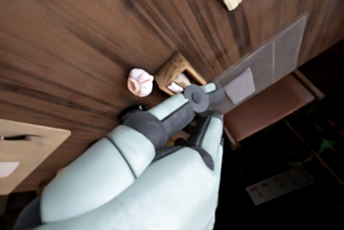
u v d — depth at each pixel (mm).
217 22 297
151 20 250
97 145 60
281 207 2257
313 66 924
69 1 195
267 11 319
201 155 69
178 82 329
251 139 2670
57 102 310
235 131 727
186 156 65
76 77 282
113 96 353
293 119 1961
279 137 2464
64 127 376
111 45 258
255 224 2372
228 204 2626
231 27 318
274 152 2455
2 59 218
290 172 2288
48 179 567
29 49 221
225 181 2737
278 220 2242
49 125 353
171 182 55
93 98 336
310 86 617
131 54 285
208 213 65
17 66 232
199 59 358
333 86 878
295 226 2134
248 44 378
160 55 310
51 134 371
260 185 2445
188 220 54
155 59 313
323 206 2037
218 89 99
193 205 56
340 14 414
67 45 234
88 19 217
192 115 85
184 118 81
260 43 391
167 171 57
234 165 2473
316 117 1318
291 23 367
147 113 73
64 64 255
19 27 197
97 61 272
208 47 339
